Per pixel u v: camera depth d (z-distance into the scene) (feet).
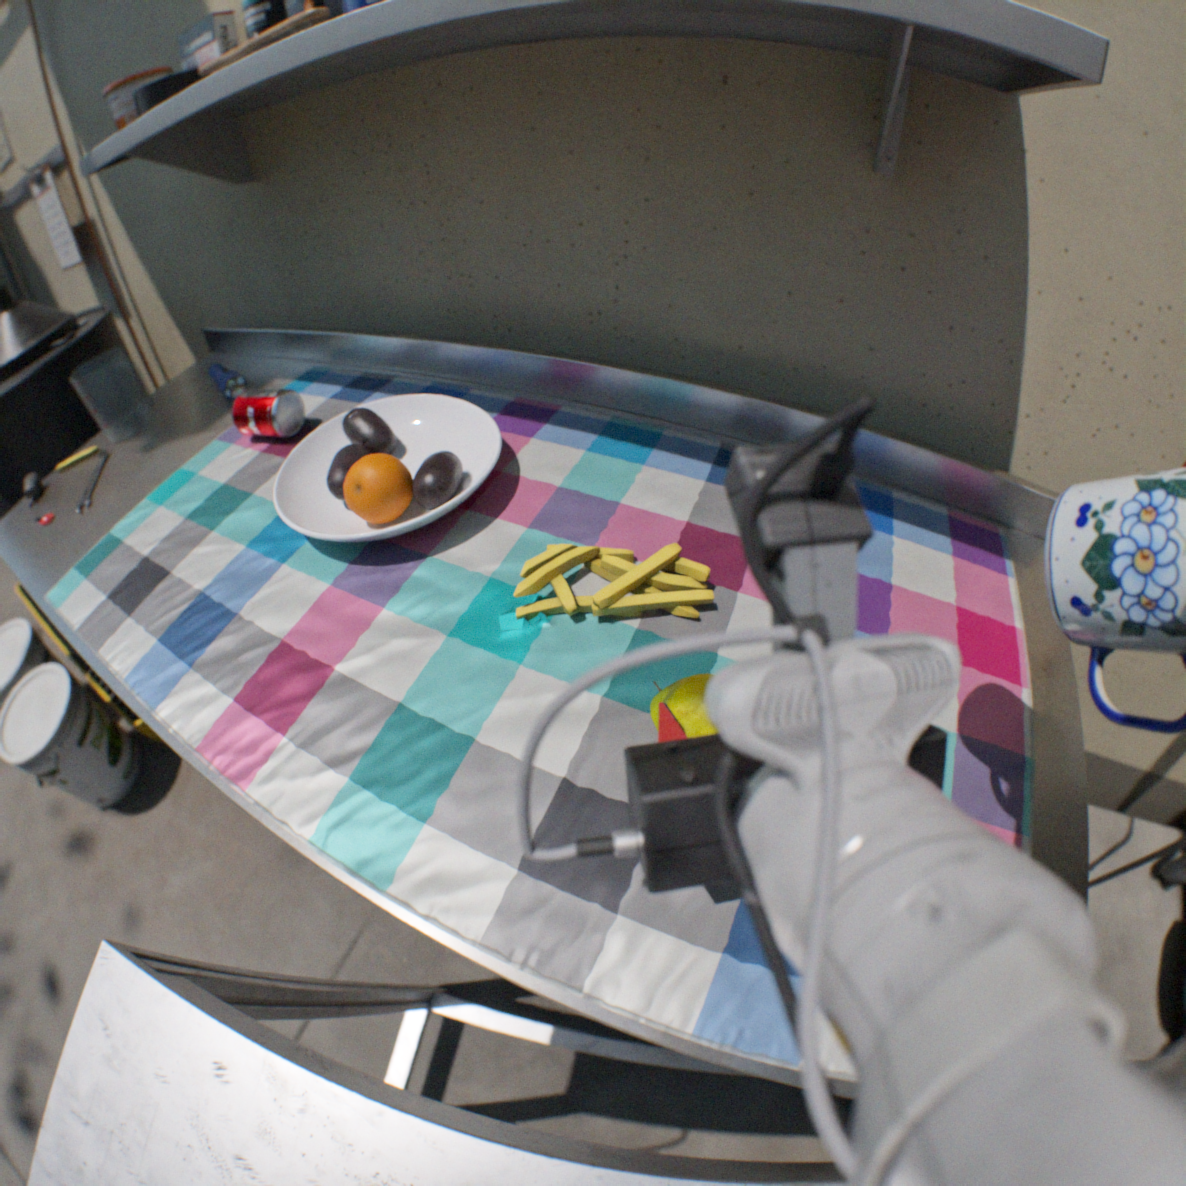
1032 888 0.269
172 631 1.493
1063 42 0.416
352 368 2.642
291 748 1.244
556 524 1.757
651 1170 0.588
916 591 1.536
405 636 1.475
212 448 2.212
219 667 1.404
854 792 0.464
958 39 0.765
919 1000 0.241
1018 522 1.706
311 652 1.441
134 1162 0.455
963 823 0.377
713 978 0.897
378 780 1.196
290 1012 1.300
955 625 1.442
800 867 0.440
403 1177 0.556
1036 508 1.627
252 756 1.223
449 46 1.424
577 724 1.293
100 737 3.533
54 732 2.992
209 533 1.802
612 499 1.833
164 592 1.607
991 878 0.292
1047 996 0.168
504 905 1.012
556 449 2.035
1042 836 0.995
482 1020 2.580
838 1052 0.763
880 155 1.142
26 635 3.606
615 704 1.326
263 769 1.201
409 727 1.290
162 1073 0.608
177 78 1.256
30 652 3.572
